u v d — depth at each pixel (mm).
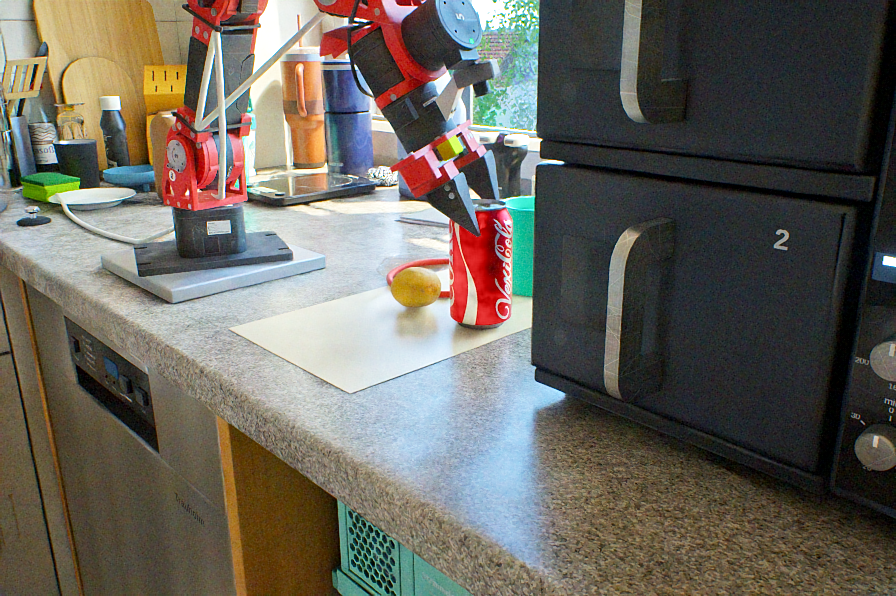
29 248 1110
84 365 1041
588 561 442
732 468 533
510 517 482
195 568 892
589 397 598
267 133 1754
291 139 1737
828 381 459
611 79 517
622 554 447
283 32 1724
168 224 1242
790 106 436
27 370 1261
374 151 1729
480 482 520
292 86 1670
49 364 1171
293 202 1364
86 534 1238
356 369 695
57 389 1170
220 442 751
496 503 497
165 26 1861
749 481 518
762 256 468
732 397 504
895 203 412
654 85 456
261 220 1262
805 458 477
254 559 786
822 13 414
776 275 464
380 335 773
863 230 438
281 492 789
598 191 545
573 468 535
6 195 1482
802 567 435
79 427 1126
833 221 433
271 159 1775
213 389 689
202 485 818
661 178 514
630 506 492
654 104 461
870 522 474
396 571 758
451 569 480
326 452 567
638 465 538
